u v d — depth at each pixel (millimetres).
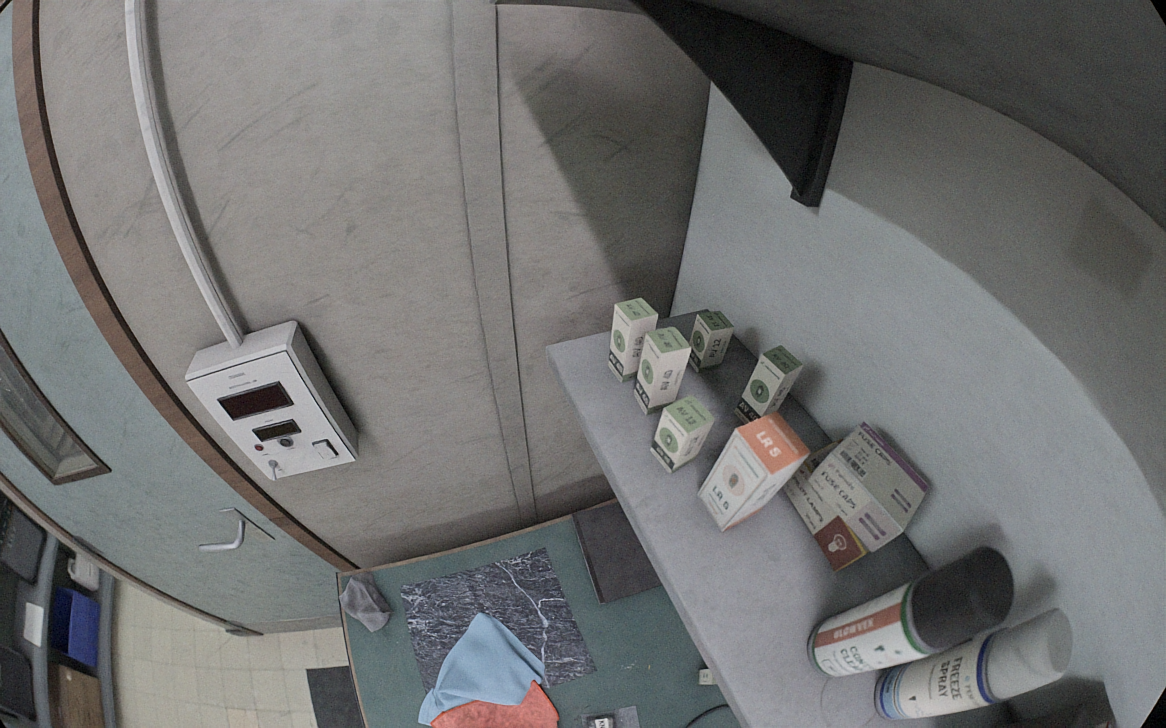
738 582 245
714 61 189
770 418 247
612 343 395
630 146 396
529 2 194
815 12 113
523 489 799
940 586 108
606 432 354
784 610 223
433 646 563
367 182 318
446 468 663
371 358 453
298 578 763
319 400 392
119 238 199
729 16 167
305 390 369
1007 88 66
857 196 257
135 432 325
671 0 154
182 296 282
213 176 234
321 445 421
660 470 324
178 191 219
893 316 255
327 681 956
